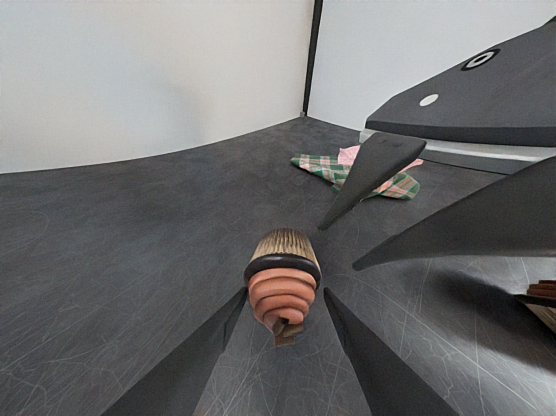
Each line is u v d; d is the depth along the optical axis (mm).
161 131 358
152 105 331
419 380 52
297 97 572
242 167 350
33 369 147
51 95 280
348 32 435
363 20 409
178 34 312
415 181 289
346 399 125
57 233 224
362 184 89
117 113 314
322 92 547
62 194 273
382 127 100
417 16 359
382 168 86
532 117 66
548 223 56
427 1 348
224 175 325
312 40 491
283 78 490
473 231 61
